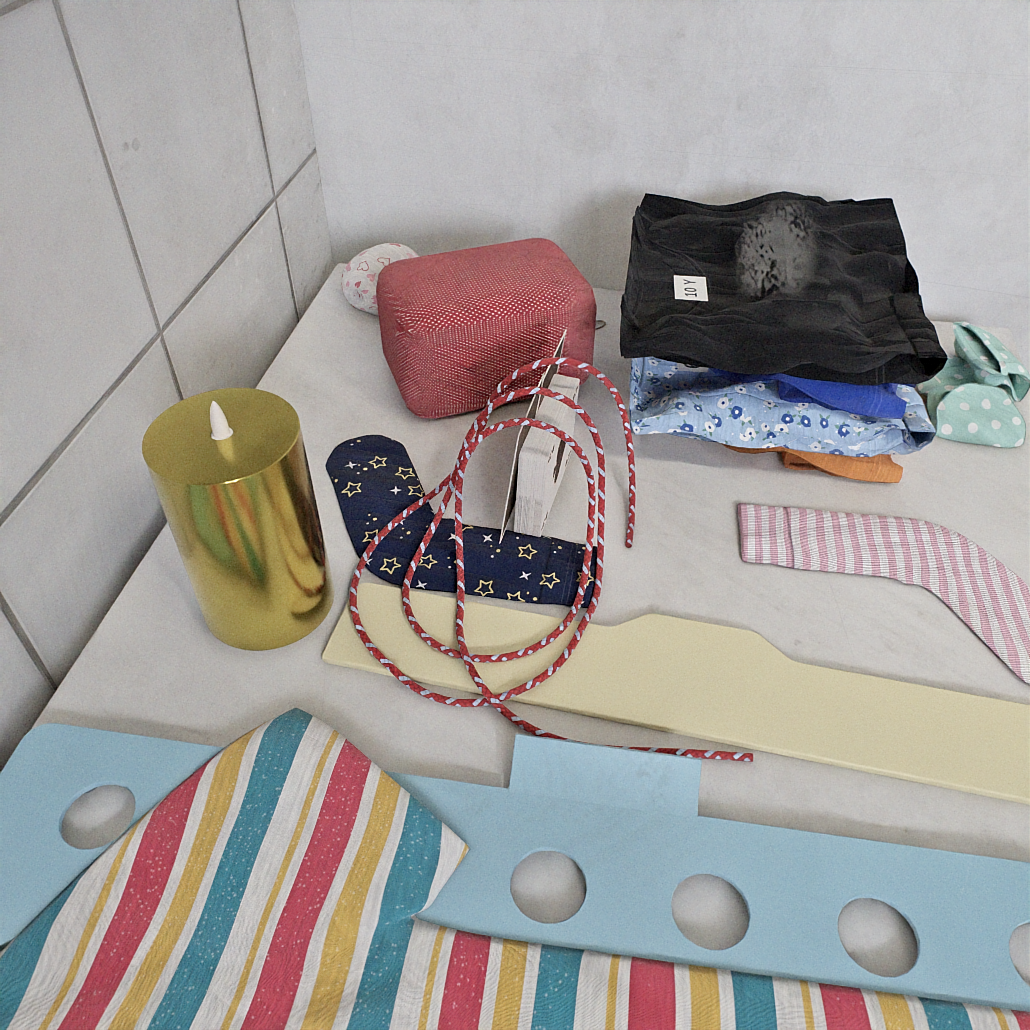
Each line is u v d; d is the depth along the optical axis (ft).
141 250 1.797
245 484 1.365
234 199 2.152
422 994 1.176
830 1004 1.178
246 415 1.466
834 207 2.154
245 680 1.585
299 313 2.632
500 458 2.021
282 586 1.539
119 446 1.809
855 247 2.060
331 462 1.989
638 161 2.463
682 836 1.355
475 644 1.624
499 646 1.621
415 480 1.947
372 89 2.457
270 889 1.278
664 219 2.240
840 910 1.276
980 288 2.535
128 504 1.869
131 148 1.721
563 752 1.421
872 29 2.145
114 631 1.662
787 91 2.273
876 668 1.610
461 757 1.477
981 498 1.934
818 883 1.304
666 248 2.149
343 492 1.919
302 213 2.560
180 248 1.941
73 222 1.581
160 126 1.807
